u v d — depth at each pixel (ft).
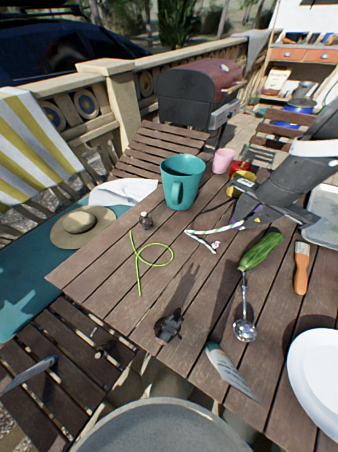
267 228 1.679
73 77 2.646
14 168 2.576
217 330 1.133
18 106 2.186
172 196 1.307
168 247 1.520
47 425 1.415
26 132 2.416
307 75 8.366
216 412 2.384
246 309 1.207
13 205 2.889
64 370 1.629
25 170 2.713
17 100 2.145
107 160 4.145
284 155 6.409
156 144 3.648
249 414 0.897
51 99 2.582
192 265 1.422
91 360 1.672
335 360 1.011
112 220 3.180
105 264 1.444
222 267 1.406
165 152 3.572
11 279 2.539
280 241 1.427
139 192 3.704
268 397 0.935
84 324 1.865
